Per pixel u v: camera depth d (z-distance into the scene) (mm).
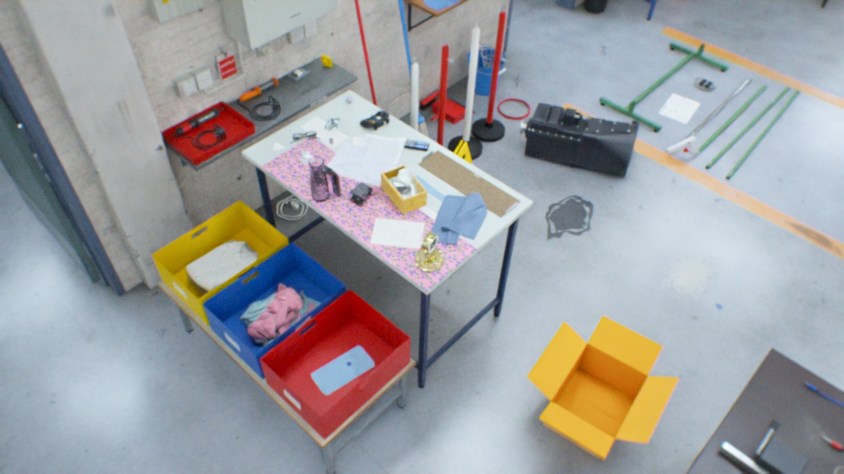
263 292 3152
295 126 3276
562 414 2928
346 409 2668
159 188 3320
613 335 3188
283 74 3661
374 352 2947
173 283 3044
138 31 2889
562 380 3060
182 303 3109
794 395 2330
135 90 2928
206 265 3154
